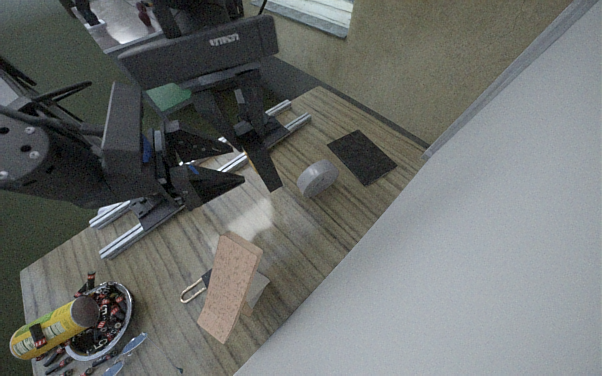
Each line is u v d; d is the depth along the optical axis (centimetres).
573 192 6.3
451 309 7.1
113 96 16.4
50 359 36.2
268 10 133.4
